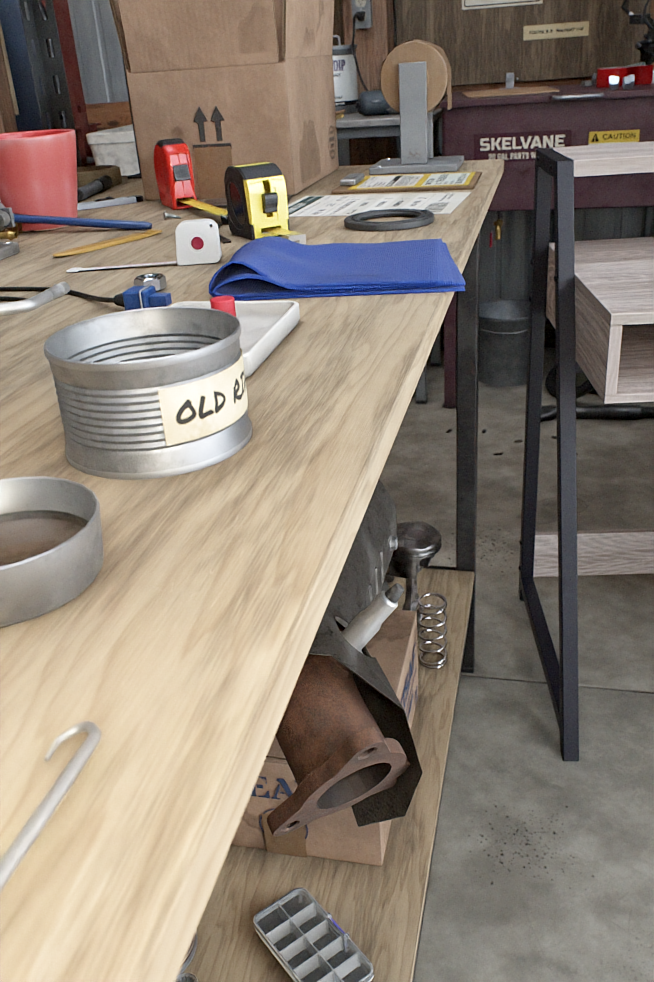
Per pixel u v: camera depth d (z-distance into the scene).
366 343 0.514
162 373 0.348
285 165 1.064
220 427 0.371
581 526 2.076
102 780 0.212
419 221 0.831
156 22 1.021
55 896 0.183
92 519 0.286
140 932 0.174
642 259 1.360
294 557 0.300
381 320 0.555
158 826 0.198
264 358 0.491
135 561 0.304
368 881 0.966
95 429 0.361
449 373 2.761
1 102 1.292
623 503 2.164
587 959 1.103
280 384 0.459
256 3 0.986
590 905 1.171
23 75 1.438
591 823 1.292
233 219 0.853
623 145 1.411
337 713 0.538
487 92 2.599
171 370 0.349
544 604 1.800
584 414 2.638
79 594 0.288
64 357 0.392
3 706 0.239
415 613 1.170
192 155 1.084
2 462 0.390
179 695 0.238
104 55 3.201
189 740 0.222
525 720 1.497
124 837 0.195
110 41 3.172
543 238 1.490
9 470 0.382
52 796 0.198
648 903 1.168
